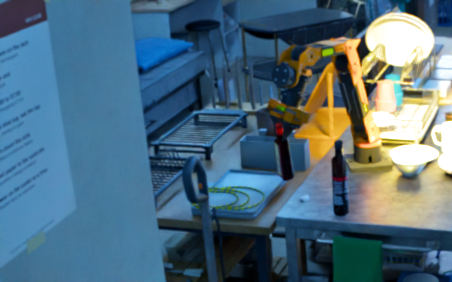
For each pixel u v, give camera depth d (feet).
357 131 9.222
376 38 10.364
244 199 8.924
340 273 8.261
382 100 10.560
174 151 10.356
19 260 3.324
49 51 3.376
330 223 8.205
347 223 8.154
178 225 8.705
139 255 4.324
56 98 3.465
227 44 25.116
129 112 4.084
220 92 11.993
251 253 11.906
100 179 3.883
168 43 19.072
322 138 10.641
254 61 24.654
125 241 4.168
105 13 3.766
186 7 23.590
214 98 11.862
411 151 9.294
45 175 3.446
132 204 4.204
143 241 4.353
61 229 3.604
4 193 3.186
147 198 4.354
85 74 3.665
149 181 4.358
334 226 8.207
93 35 3.691
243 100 21.087
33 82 3.294
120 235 4.114
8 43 3.106
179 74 18.779
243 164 9.916
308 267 12.975
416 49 10.140
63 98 3.519
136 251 4.289
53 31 3.389
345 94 8.903
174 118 20.024
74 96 3.600
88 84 3.698
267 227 8.425
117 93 3.953
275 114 8.138
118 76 3.945
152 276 4.486
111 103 3.910
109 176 3.960
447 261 11.842
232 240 10.851
